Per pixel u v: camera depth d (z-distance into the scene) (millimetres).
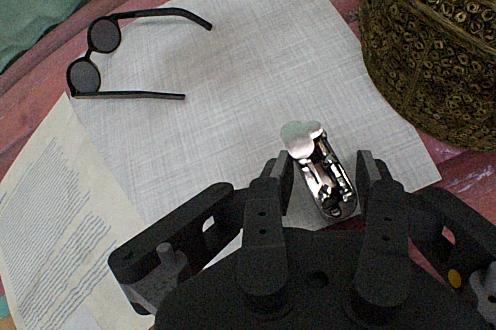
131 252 76
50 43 360
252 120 216
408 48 121
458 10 87
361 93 199
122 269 71
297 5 240
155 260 79
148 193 223
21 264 248
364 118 193
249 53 237
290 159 140
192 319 55
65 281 221
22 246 255
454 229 74
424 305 51
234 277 67
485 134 133
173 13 249
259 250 64
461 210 78
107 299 205
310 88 211
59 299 217
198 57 252
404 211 75
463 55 96
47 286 226
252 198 101
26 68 364
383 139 185
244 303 56
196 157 220
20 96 343
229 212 109
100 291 209
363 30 166
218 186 109
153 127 241
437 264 83
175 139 231
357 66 206
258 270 58
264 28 241
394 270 52
